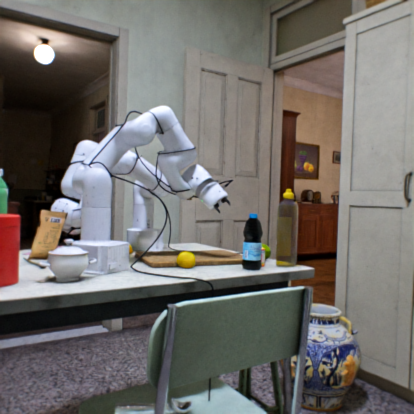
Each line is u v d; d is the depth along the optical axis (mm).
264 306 799
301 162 6742
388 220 2054
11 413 1777
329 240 6507
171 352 677
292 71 6130
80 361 2348
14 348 2510
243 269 1210
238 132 3234
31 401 1884
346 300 2256
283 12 3325
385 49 2082
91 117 7511
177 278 1047
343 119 2281
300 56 3162
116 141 1250
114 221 2854
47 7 2579
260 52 3542
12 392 1962
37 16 2540
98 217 1101
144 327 2986
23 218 9749
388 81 2066
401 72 2009
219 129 3119
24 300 814
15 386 2023
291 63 3243
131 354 2475
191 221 3001
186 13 3128
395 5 2038
